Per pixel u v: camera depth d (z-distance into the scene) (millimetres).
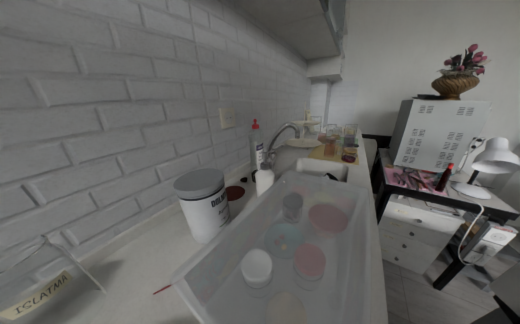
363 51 1479
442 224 774
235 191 581
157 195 426
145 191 395
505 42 943
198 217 321
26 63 193
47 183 237
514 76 974
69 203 267
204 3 423
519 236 1136
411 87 1377
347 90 1701
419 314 764
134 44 309
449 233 765
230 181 665
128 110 329
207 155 562
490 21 944
